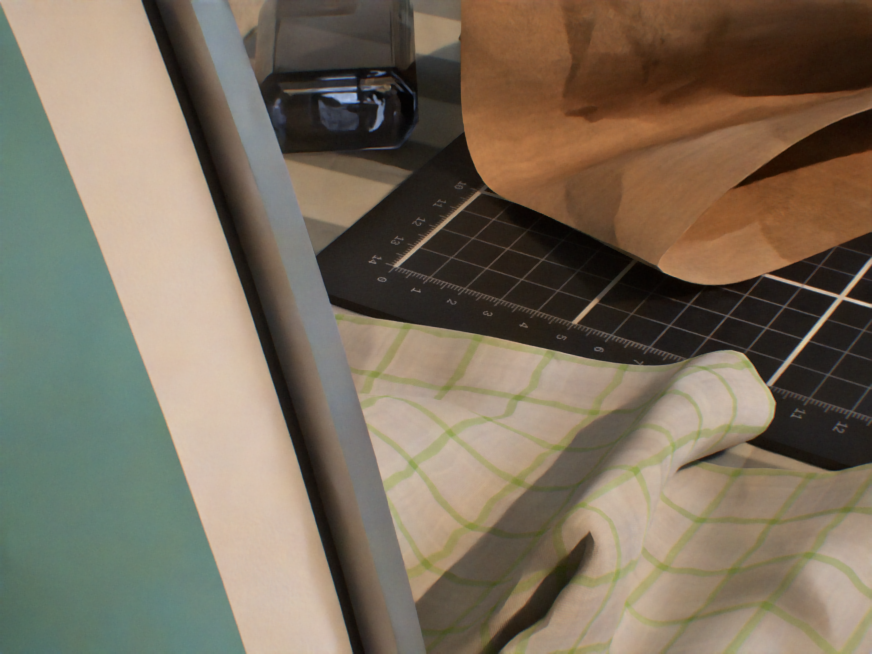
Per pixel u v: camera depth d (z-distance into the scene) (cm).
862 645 40.8
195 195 21.4
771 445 47.5
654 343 50.5
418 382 49.8
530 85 55.5
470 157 57.6
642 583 43.5
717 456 47.5
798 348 50.1
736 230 54.1
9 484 19.9
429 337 50.8
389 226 55.0
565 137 57.1
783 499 44.9
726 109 58.8
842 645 40.5
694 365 46.0
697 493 46.2
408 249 54.1
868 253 53.2
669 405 43.4
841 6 55.3
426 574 42.6
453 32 64.1
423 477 44.3
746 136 53.2
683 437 42.8
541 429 47.5
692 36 55.2
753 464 47.2
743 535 44.2
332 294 52.6
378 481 23.8
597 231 52.5
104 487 20.8
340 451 23.2
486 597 41.5
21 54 19.4
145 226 20.7
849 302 51.5
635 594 43.1
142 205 20.7
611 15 54.5
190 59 21.1
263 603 22.8
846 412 48.1
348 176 57.6
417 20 64.8
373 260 53.7
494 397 48.9
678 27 54.8
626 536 39.4
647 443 41.7
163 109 20.9
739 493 45.7
